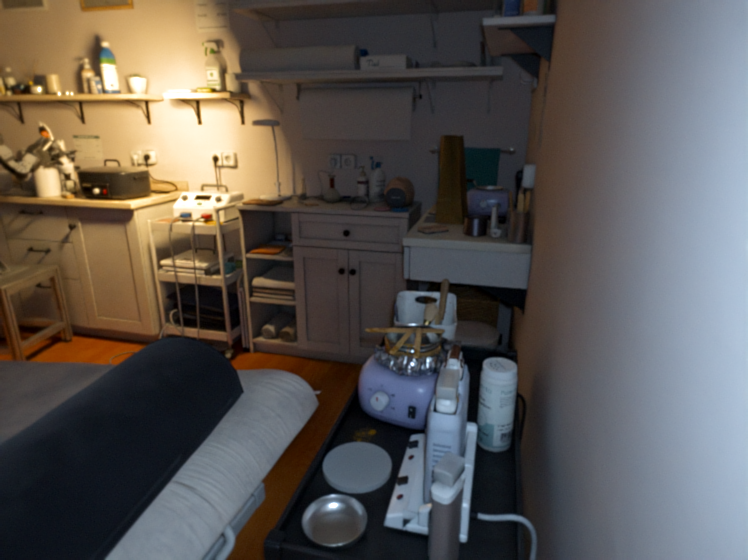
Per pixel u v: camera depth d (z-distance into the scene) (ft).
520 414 4.456
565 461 1.919
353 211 7.574
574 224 2.191
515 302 5.105
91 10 9.007
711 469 0.709
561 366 2.227
